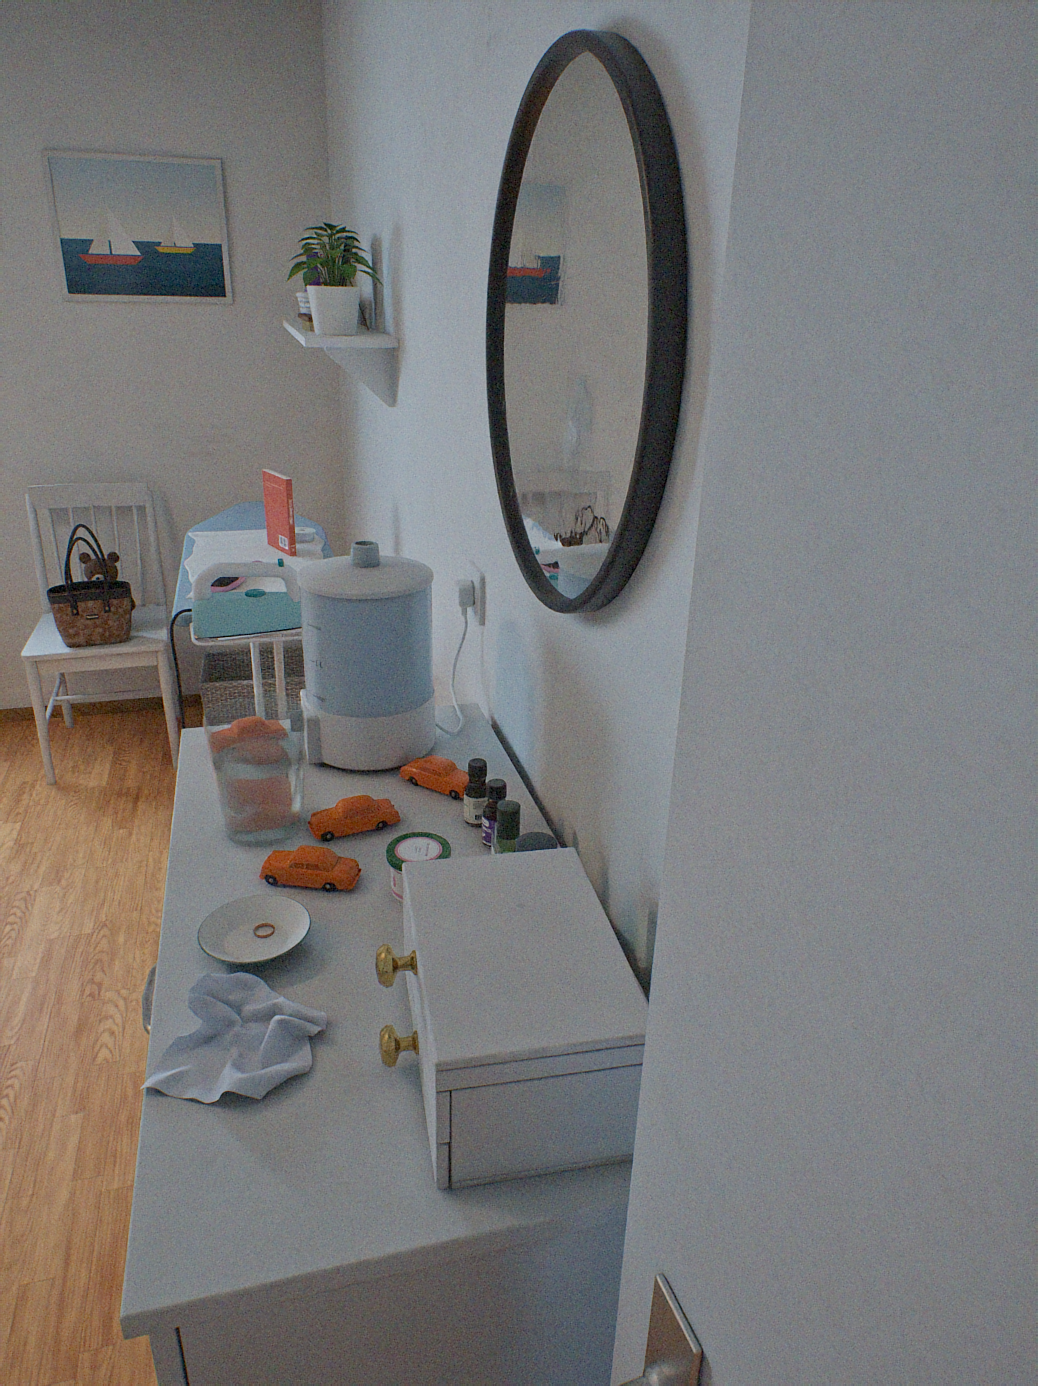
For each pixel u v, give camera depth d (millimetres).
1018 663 232
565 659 1112
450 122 1439
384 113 1994
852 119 265
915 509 259
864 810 293
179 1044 821
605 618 972
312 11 2926
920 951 276
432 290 1670
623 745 953
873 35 255
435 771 1237
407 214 1839
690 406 749
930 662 260
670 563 809
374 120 2128
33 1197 1712
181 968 919
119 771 3179
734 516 344
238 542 2540
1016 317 222
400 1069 809
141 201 2985
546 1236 690
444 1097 665
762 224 309
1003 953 247
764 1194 377
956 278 237
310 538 2563
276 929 965
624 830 970
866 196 264
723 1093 400
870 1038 303
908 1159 292
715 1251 423
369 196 2296
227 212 3073
